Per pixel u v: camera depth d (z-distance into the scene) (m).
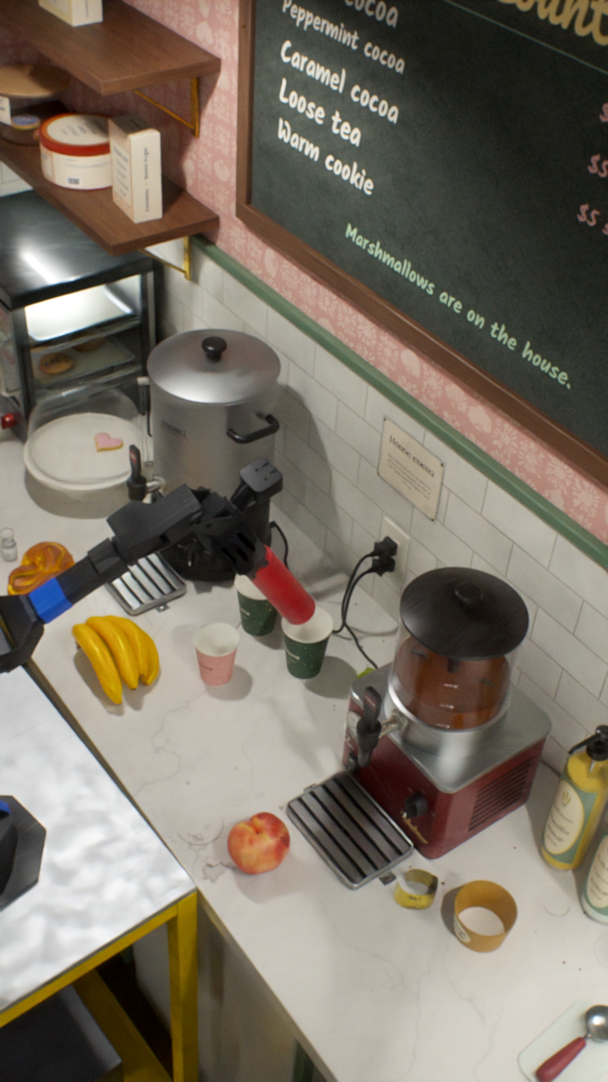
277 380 2.045
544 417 1.642
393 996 1.641
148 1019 2.536
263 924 1.714
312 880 1.772
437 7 1.538
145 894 1.704
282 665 2.093
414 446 1.937
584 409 1.583
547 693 1.884
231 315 2.287
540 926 1.733
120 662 1.983
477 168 1.585
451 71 1.559
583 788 1.669
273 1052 1.899
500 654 1.589
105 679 1.970
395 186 1.740
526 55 1.444
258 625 2.116
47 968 1.612
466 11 1.499
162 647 2.111
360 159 1.784
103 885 1.711
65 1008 2.286
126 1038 2.350
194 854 1.796
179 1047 2.032
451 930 1.721
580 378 1.569
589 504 1.666
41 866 1.730
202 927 1.974
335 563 2.301
